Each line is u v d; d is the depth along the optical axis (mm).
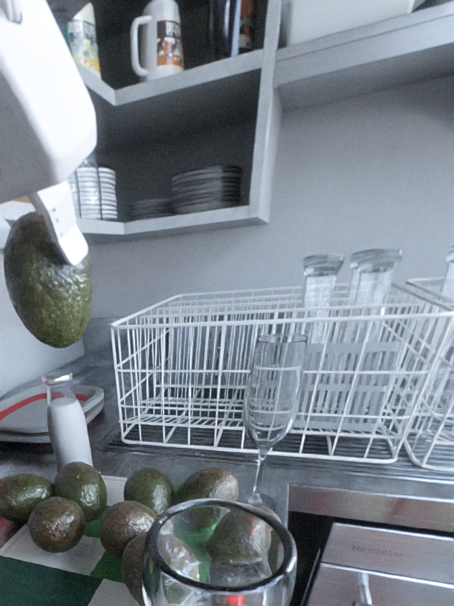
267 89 571
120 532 360
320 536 666
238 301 1002
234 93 644
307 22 526
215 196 690
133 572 322
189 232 922
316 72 545
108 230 692
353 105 731
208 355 812
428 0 507
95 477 473
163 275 1029
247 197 863
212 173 671
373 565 597
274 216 872
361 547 585
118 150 896
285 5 565
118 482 580
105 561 429
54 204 211
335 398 567
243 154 823
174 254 990
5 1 136
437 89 685
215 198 695
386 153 753
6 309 872
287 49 541
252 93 652
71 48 542
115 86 831
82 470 469
